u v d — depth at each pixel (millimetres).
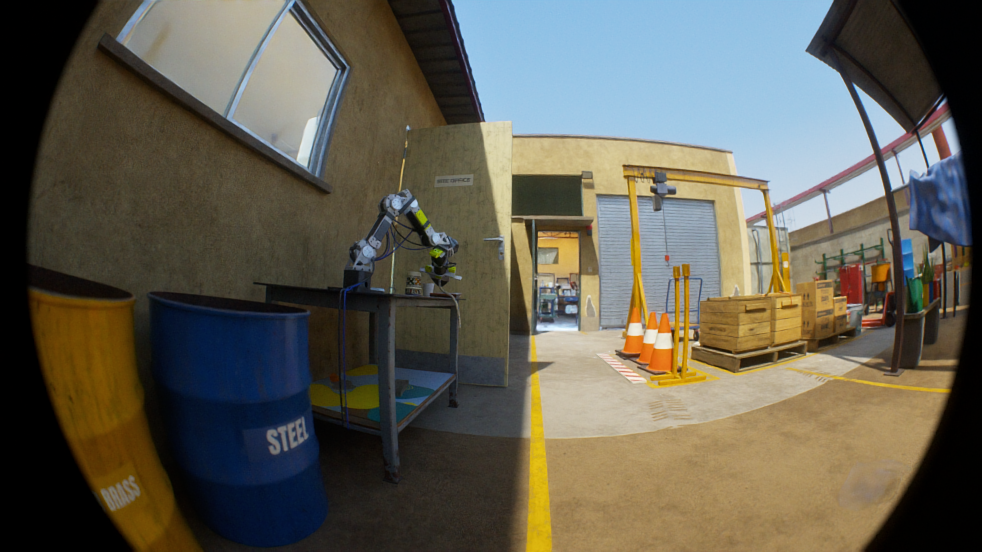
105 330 121
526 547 475
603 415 1394
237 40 1421
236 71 1779
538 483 790
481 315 2092
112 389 106
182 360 303
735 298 2035
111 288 225
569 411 1496
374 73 1738
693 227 6303
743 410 1075
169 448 252
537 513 622
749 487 486
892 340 878
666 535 427
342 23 1252
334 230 1497
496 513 627
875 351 933
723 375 1781
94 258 228
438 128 2384
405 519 558
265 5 1208
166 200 503
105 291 211
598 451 993
